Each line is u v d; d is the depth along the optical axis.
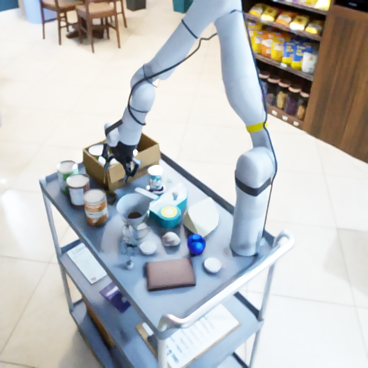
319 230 2.587
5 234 2.518
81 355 1.890
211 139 3.470
